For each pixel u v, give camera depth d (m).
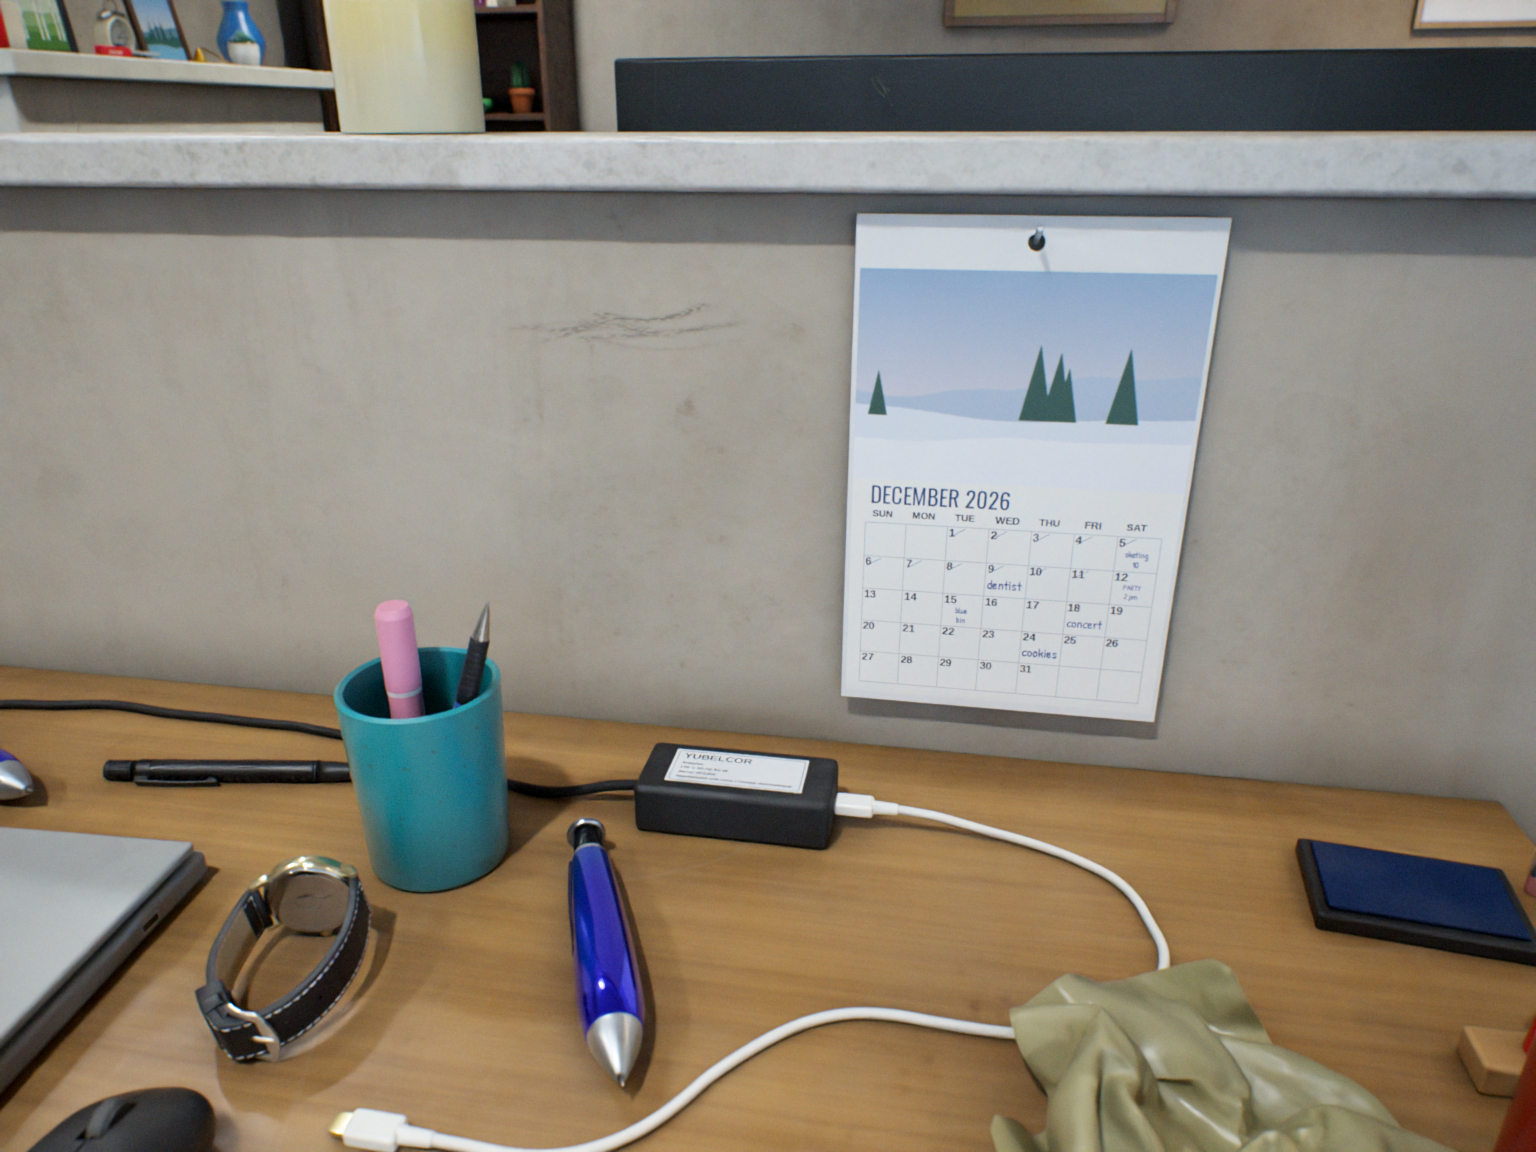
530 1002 0.451
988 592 0.579
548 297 0.571
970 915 0.500
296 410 0.622
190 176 0.559
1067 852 0.535
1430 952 0.477
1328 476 0.535
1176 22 3.466
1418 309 0.500
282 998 0.419
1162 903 0.507
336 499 0.640
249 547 0.663
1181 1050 0.394
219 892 0.516
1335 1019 0.442
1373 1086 0.411
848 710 0.633
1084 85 0.807
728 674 0.638
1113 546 0.558
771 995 0.455
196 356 0.620
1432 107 0.774
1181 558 0.564
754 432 0.579
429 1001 0.452
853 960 0.473
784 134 0.534
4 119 2.384
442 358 0.594
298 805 0.582
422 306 0.585
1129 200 0.504
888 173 0.499
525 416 0.599
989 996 0.454
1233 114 0.797
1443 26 3.332
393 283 0.583
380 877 0.520
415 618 0.662
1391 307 0.502
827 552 0.598
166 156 0.557
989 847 0.547
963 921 0.496
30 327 0.632
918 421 0.552
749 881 0.523
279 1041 0.417
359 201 0.569
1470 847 0.546
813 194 0.528
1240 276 0.508
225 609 0.684
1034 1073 0.397
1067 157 0.484
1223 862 0.535
